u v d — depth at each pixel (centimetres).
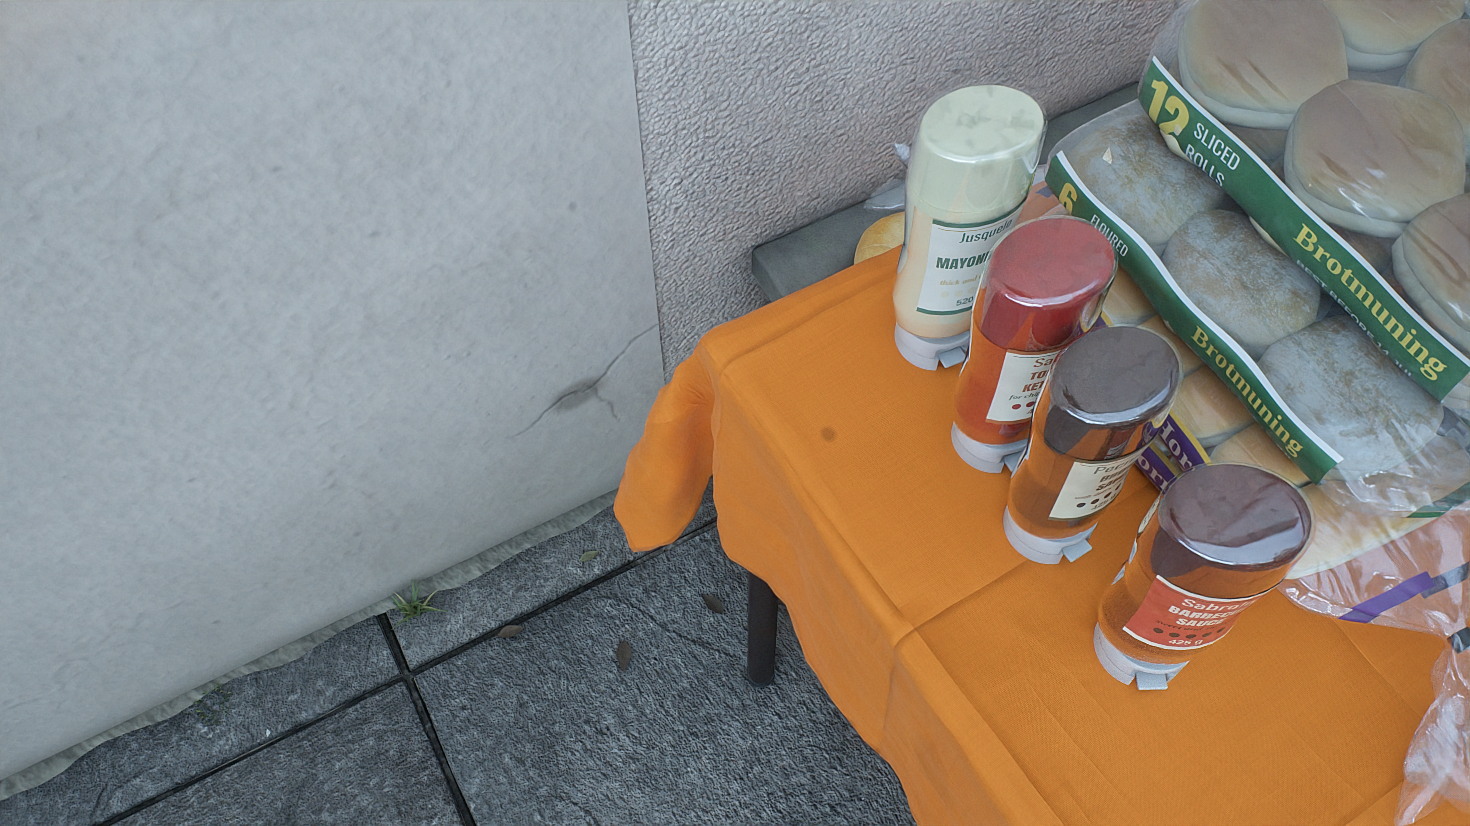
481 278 117.6
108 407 106.4
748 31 110.2
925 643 79.4
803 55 116.3
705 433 106.4
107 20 79.9
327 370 116.8
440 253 112.1
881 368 90.4
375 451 130.5
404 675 151.7
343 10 87.9
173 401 109.8
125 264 95.6
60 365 100.1
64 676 134.0
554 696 149.7
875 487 85.3
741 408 89.3
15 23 77.1
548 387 137.4
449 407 131.0
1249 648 79.6
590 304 129.4
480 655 152.3
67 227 90.4
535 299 124.1
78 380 102.3
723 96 115.2
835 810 143.0
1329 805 74.5
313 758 145.9
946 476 85.8
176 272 98.7
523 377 133.5
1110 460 69.2
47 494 110.9
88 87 82.8
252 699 149.3
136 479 115.3
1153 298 80.7
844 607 87.7
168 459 115.3
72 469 110.0
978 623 80.3
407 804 143.3
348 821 142.2
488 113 102.1
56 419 104.5
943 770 81.9
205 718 148.1
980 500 84.9
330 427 123.6
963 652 79.2
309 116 93.5
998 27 128.0
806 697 149.8
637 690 150.1
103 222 91.6
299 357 113.5
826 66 119.2
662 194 121.8
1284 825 73.9
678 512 111.5
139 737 146.9
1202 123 78.8
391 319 115.7
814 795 143.8
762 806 143.1
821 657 98.0
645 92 109.7
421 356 122.1
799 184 131.9
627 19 101.7
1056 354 73.0
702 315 142.2
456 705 149.1
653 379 147.1
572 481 156.3
